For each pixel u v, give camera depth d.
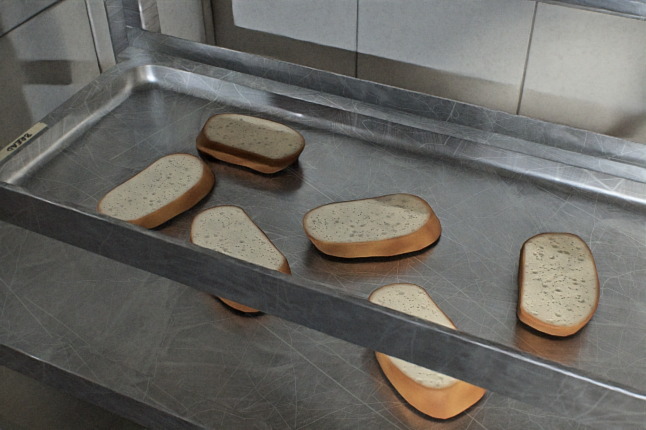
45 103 0.787
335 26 0.958
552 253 0.519
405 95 0.645
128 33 0.737
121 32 0.731
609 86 0.853
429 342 0.287
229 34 1.035
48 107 0.792
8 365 0.455
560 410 0.278
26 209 0.350
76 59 0.811
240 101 0.689
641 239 0.553
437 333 0.282
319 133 0.657
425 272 0.530
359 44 0.958
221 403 0.451
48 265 0.539
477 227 0.565
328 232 0.536
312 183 0.605
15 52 0.732
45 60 0.771
